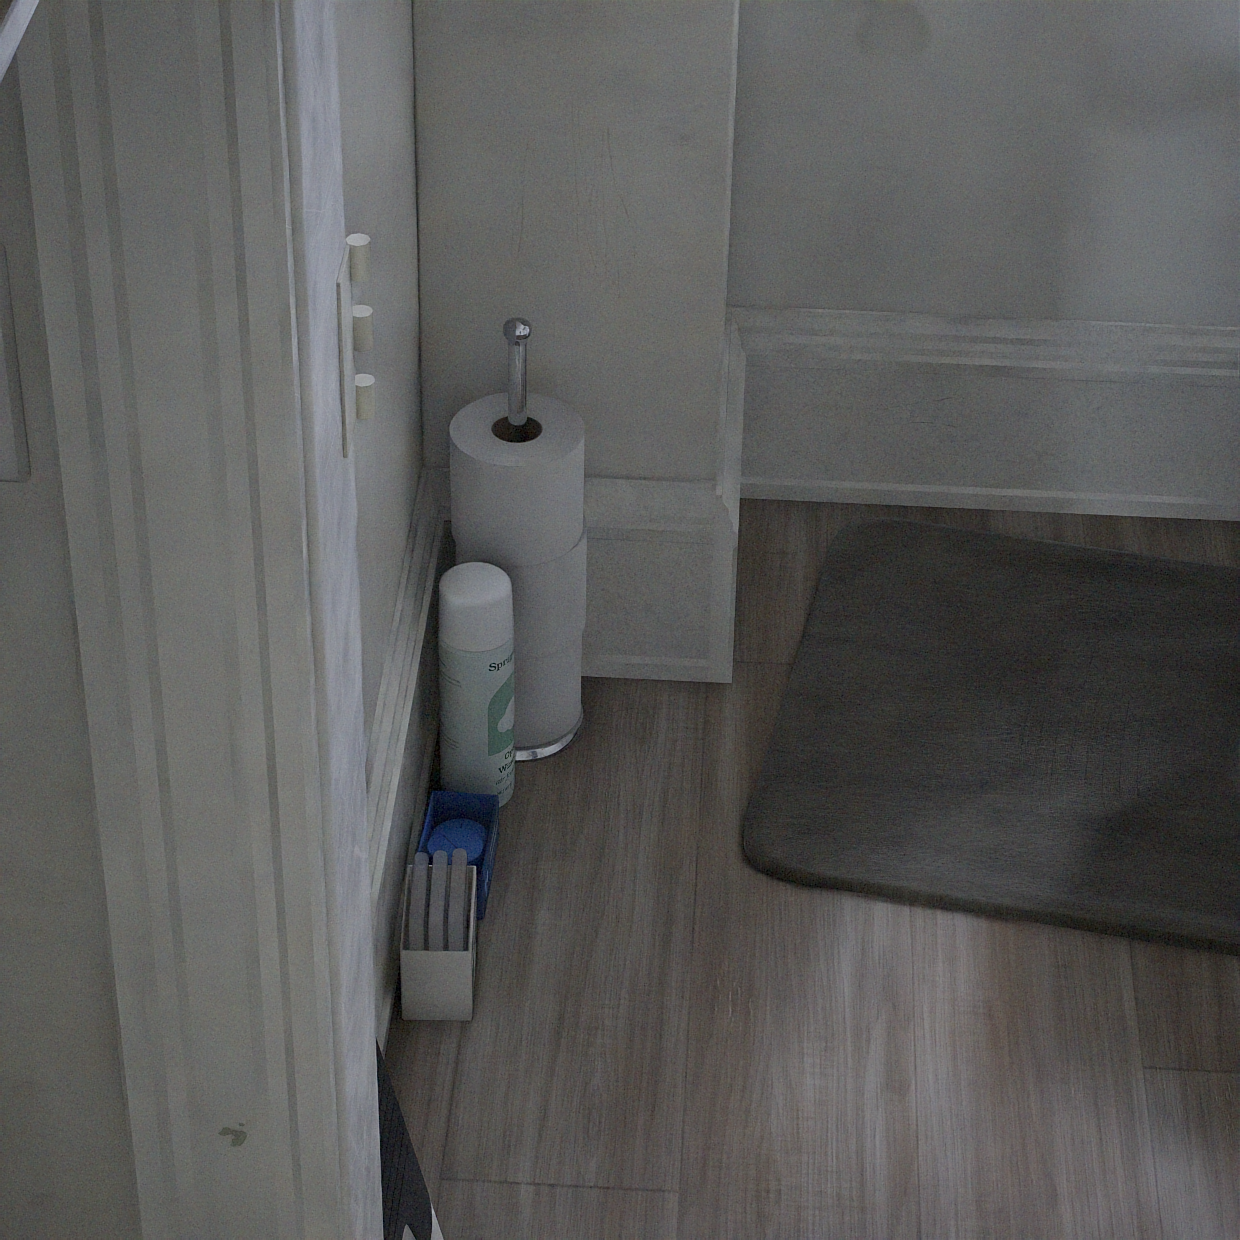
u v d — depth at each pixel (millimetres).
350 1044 1521
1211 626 2922
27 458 1297
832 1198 2346
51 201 1203
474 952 2511
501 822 2688
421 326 2667
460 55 2512
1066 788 2728
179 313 1233
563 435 2601
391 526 2527
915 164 2884
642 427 2716
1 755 1397
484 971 2538
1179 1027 2500
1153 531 3057
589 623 2825
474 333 2668
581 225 2599
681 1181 2357
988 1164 2377
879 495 3079
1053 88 2830
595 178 2572
